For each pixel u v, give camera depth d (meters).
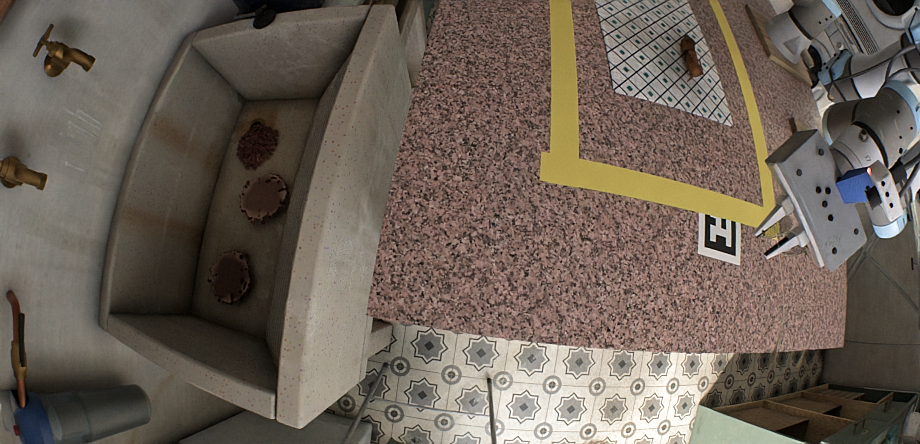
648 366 1.161
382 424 1.136
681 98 0.379
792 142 0.185
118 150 0.404
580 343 0.326
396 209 0.353
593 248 0.344
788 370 1.111
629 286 0.336
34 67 0.143
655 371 1.156
